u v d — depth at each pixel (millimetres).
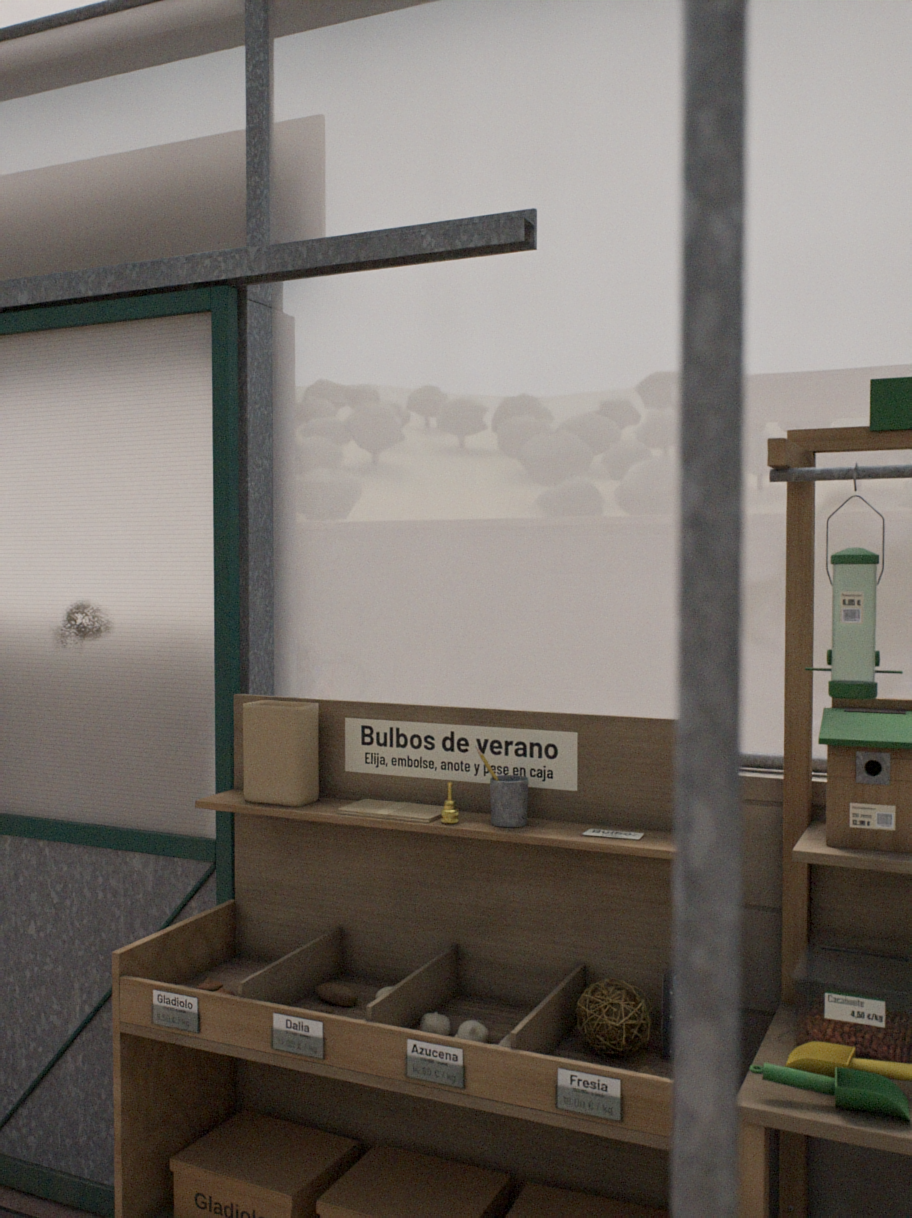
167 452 2661
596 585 2386
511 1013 2170
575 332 2386
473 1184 2135
